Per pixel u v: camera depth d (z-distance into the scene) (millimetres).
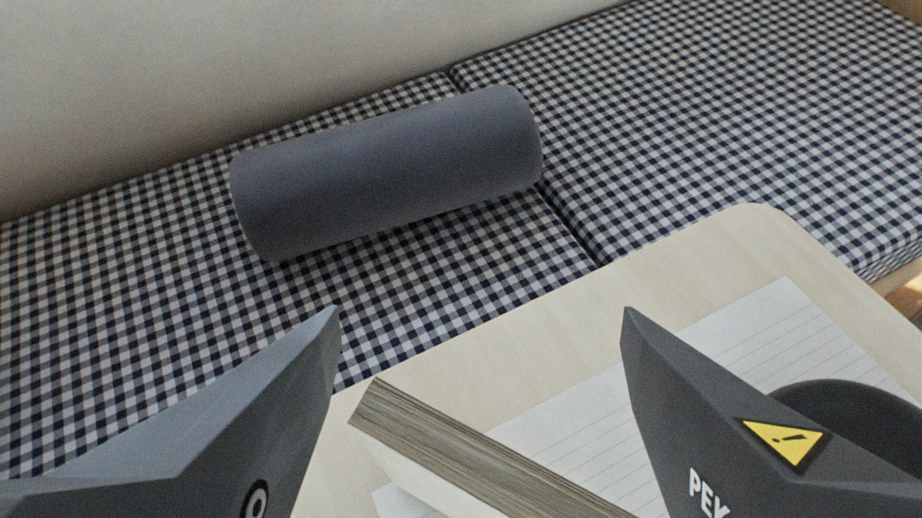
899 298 908
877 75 858
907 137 778
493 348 364
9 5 634
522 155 675
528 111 679
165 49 739
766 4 988
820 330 358
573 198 750
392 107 880
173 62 754
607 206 738
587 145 804
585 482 312
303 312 667
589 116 839
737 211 419
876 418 316
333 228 654
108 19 686
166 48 738
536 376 351
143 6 693
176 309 681
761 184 741
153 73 753
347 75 886
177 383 623
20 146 742
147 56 735
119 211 782
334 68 867
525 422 334
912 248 718
